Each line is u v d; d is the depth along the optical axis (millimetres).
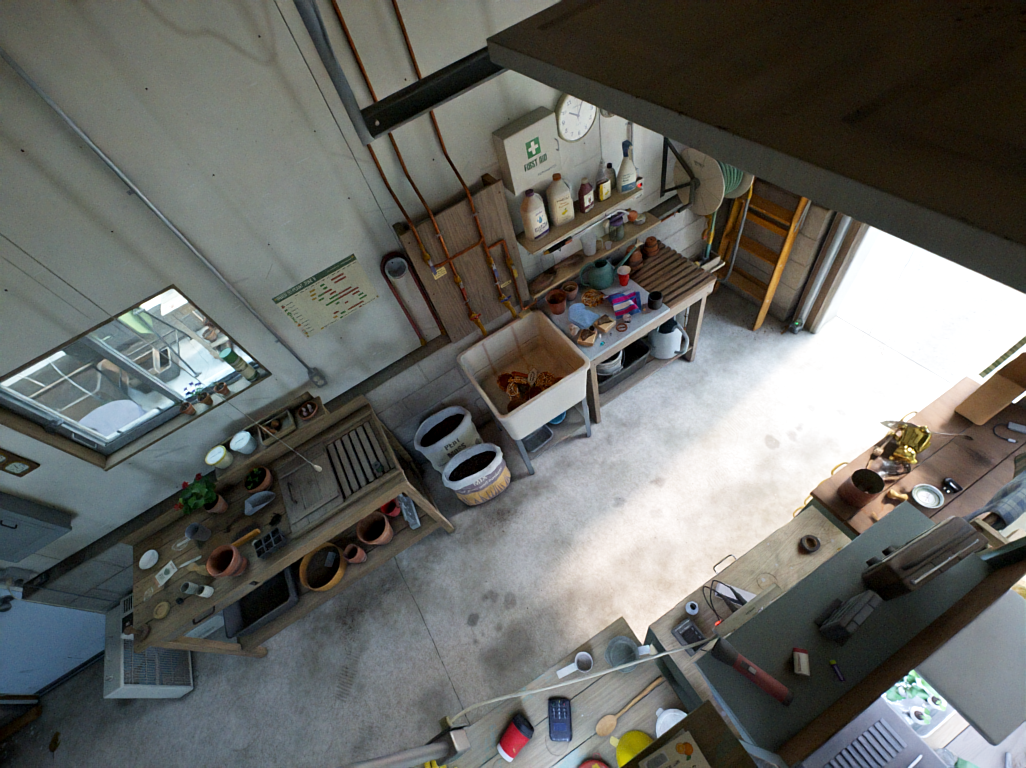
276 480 2435
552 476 3025
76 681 2997
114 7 1251
